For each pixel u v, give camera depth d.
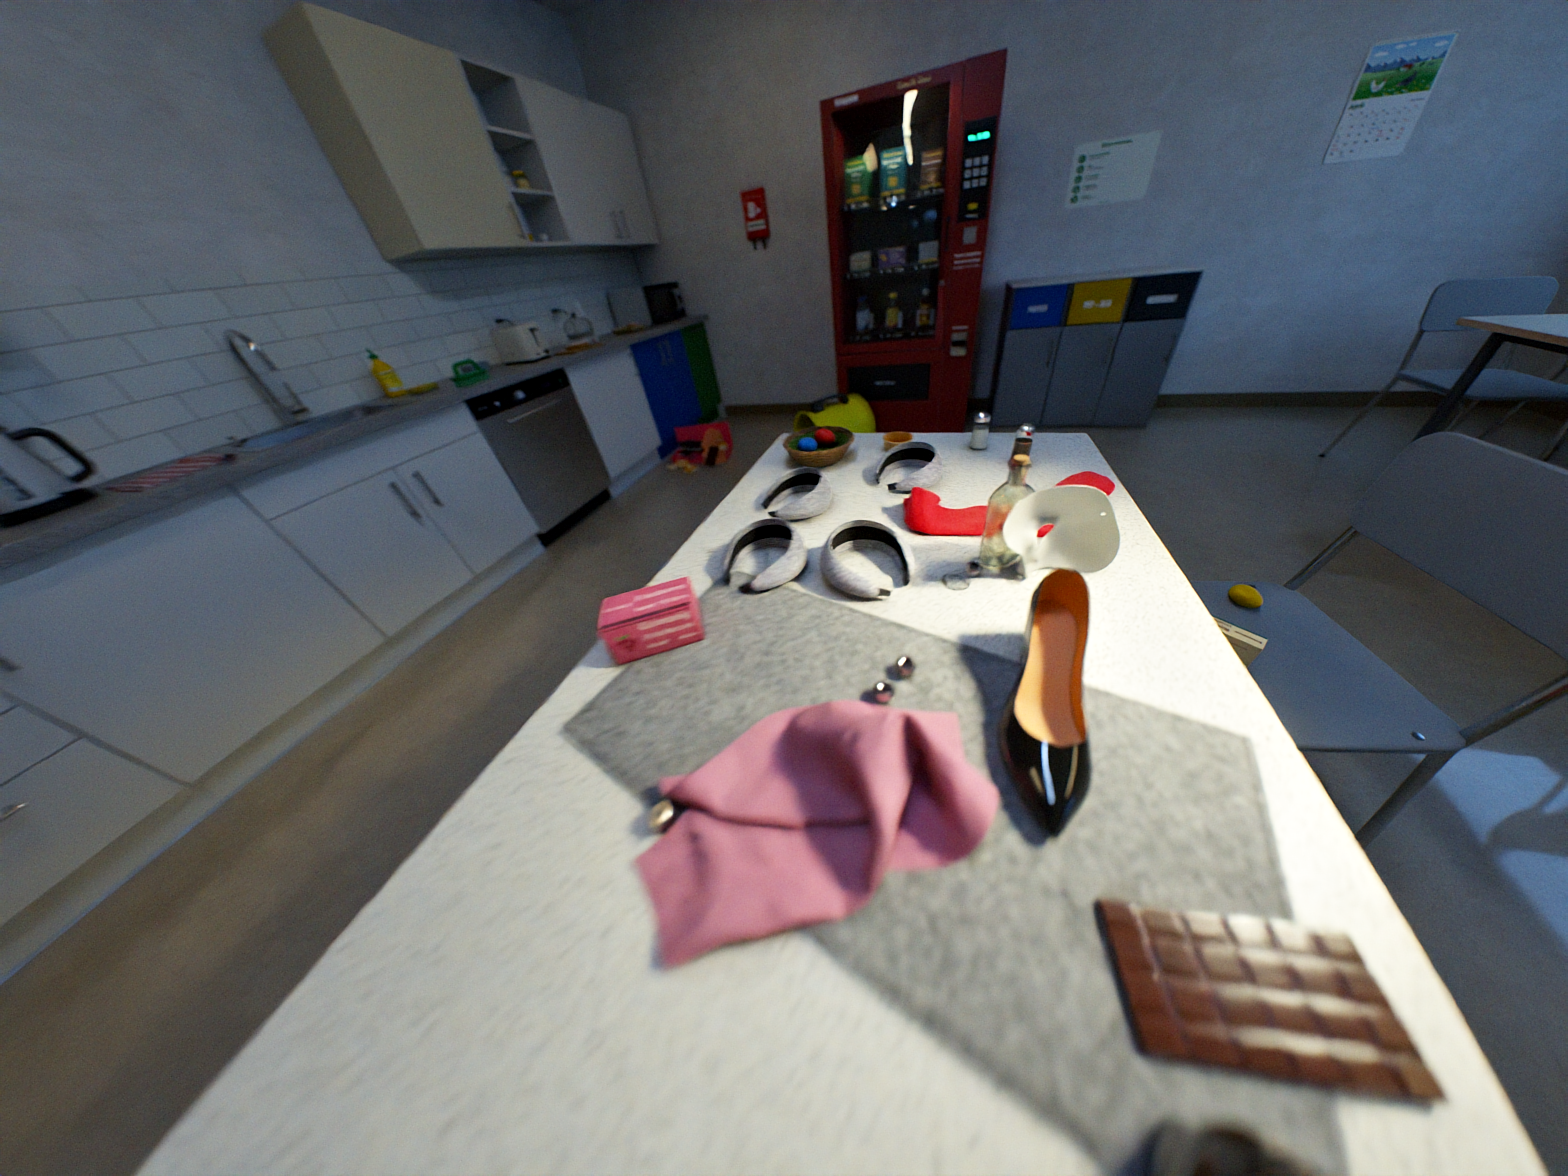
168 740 1.063
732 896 0.302
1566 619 0.469
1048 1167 0.199
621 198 2.749
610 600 0.535
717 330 3.476
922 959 0.271
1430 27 1.583
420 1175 0.219
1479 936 0.653
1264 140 1.940
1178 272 2.067
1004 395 2.695
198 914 0.951
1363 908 0.258
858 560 0.653
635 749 0.429
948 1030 0.243
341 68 1.417
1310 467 1.933
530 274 2.510
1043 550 0.564
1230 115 1.932
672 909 0.313
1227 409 2.604
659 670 0.514
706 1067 0.245
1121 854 0.302
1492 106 1.636
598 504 2.607
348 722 1.411
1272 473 1.934
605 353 2.447
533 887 0.338
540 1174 0.217
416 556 1.612
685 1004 0.270
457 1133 0.232
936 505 0.720
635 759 0.420
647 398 2.839
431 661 1.621
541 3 2.378
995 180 2.369
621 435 2.635
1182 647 0.445
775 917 0.289
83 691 0.933
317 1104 0.245
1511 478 0.529
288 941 0.891
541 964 0.296
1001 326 2.705
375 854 1.033
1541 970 0.605
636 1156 0.219
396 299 1.893
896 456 0.895
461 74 1.783
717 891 0.306
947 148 1.828
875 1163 0.208
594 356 2.324
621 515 2.474
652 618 0.501
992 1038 0.238
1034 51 2.026
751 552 0.709
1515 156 1.688
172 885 1.013
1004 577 0.576
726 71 2.462
